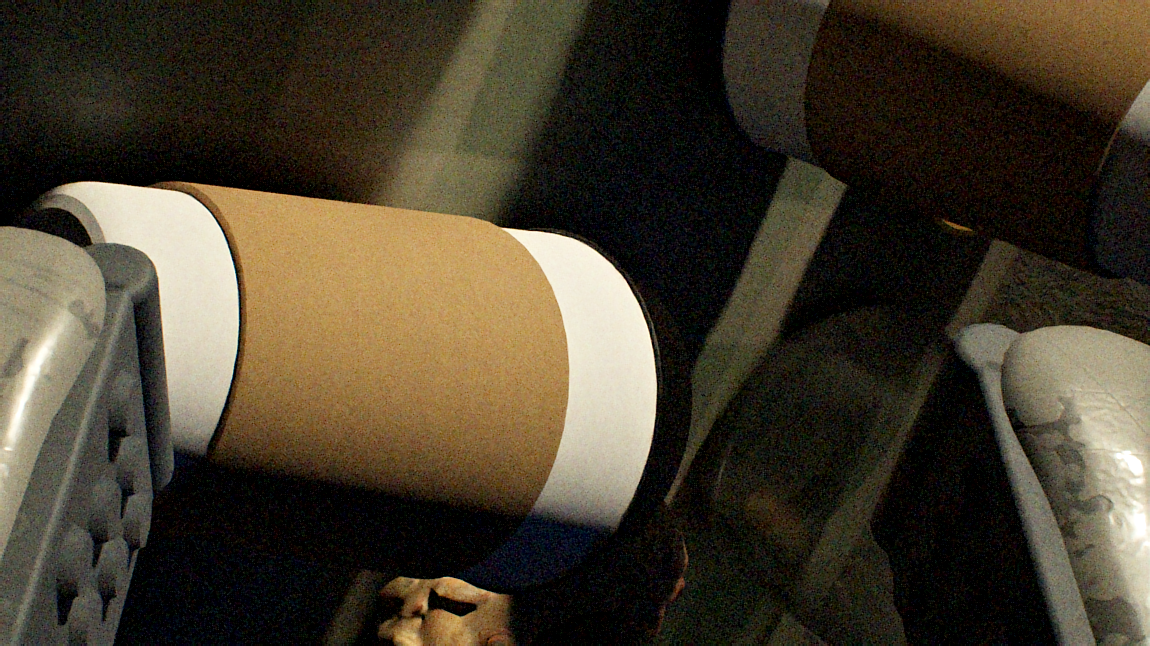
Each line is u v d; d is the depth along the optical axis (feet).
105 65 0.716
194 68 0.749
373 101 0.838
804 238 1.215
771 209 1.161
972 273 1.453
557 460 0.777
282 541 0.727
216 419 0.654
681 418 0.844
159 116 0.751
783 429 1.366
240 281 0.660
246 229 0.678
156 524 0.690
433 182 0.902
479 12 0.855
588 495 0.799
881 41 0.858
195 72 0.751
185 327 0.639
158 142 0.758
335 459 0.692
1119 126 0.781
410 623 1.048
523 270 0.785
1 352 0.200
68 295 0.210
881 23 0.858
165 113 0.752
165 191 0.695
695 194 1.085
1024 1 0.819
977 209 0.865
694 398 1.234
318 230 0.709
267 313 0.661
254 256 0.669
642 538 1.098
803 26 0.894
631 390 0.806
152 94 0.741
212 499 0.675
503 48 0.882
